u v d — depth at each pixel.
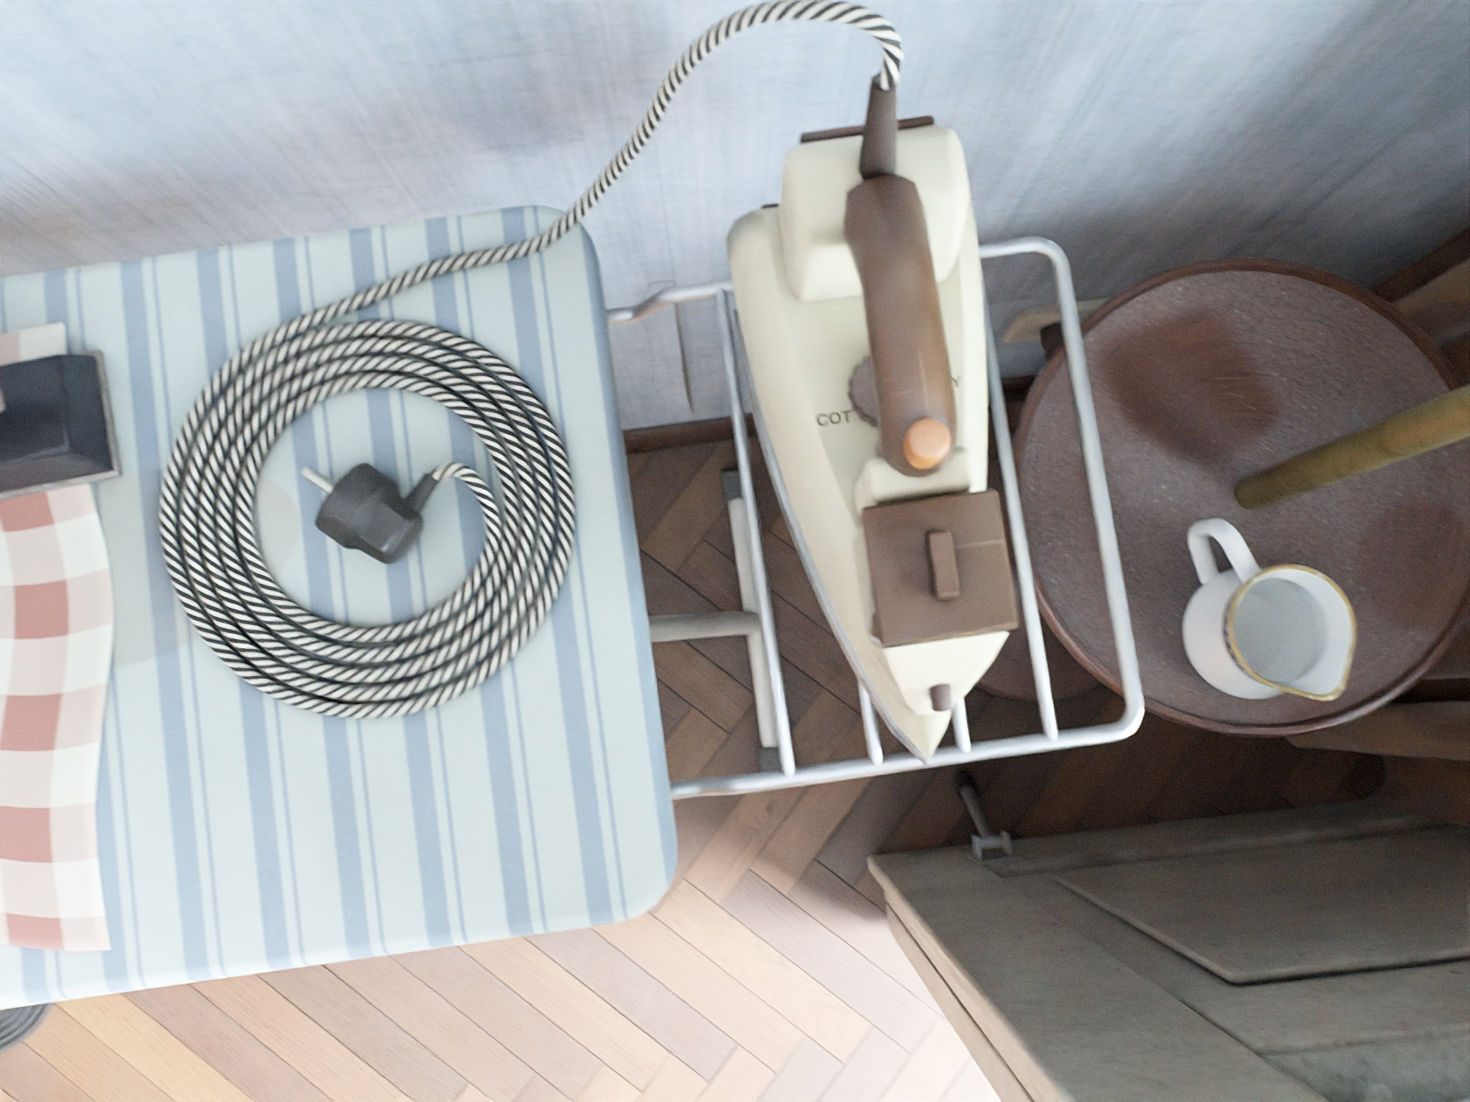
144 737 0.583
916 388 0.452
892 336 0.455
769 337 0.546
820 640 1.446
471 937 0.575
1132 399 0.841
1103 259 1.018
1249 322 0.846
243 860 0.577
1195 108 0.747
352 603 0.588
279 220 0.725
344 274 0.604
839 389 0.534
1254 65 0.700
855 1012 1.405
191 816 0.579
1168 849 1.248
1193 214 0.938
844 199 0.476
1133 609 0.827
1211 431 0.839
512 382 0.591
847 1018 1.404
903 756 0.584
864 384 0.524
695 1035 1.403
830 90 0.659
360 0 0.522
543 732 0.581
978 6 0.595
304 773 0.581
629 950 1.412
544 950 1.413
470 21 0.548
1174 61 0.681
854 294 0.536
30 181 0.637
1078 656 0.821
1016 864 1.248
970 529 0.465
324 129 0.626
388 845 0.577
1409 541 0.831
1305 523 0.833
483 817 0.578
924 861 1.319
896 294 0.454
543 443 0.595
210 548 0.585
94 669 0.584
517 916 0.573
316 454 0.595
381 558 0.565
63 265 0.746
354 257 0.604
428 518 0.592
